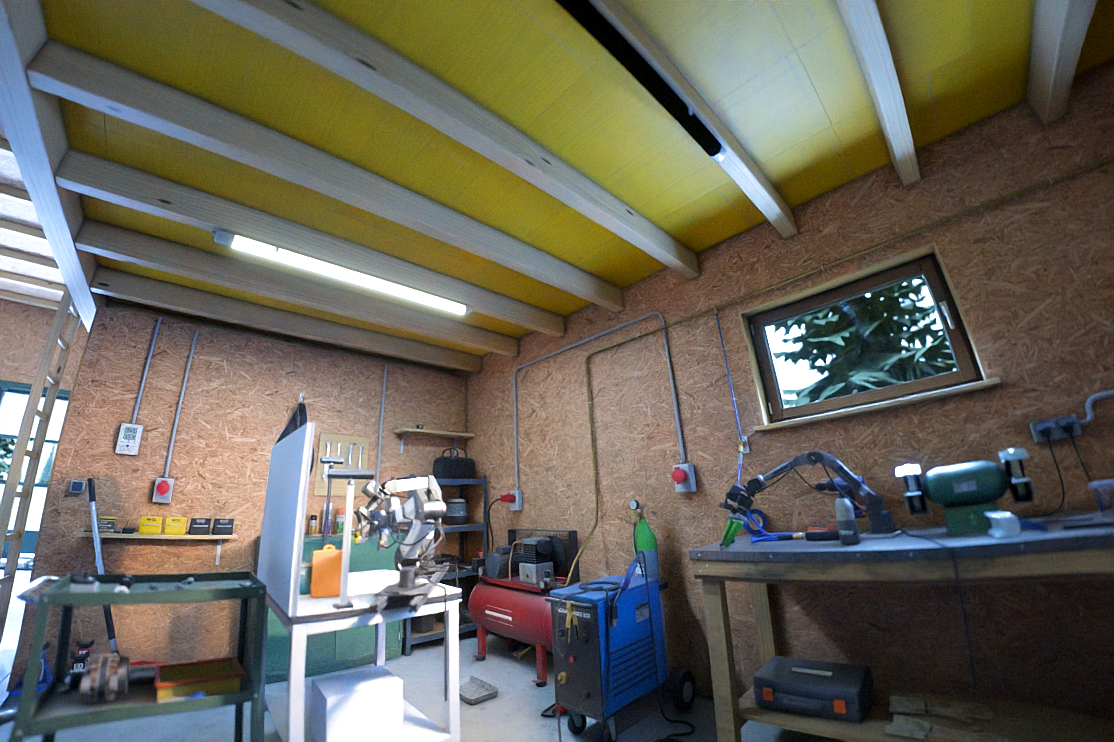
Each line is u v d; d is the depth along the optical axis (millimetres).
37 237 4198
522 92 1537
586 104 1599
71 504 2125
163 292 2596
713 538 2212
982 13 1152
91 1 1011
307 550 2668
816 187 2078
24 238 4340
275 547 1558
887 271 1914
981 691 1233
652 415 2683
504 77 1472
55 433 5905
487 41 1338
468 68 1429
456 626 1588
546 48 1373
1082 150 1295
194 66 1290
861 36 1150
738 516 1672
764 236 2347
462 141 1549
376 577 1975
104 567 2148
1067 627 1106
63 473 2139
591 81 1502
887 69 1252
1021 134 1467
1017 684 1161
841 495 1445
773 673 1542
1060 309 1309
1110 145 1229
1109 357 1171
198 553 2530
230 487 2787
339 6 1182
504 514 3584
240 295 2881
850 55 1371
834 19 1248
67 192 1624
